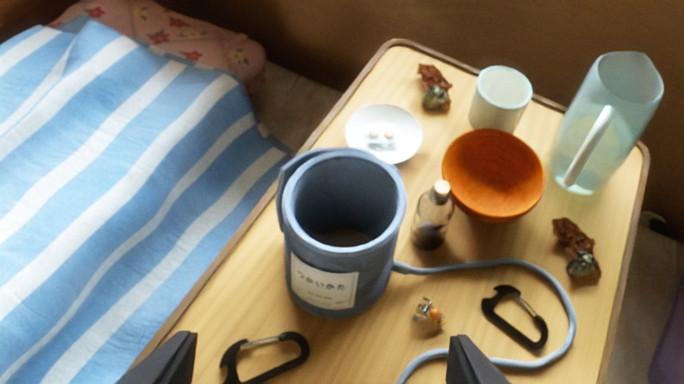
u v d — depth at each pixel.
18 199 0.798
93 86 0.906
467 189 0.699
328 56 1.310
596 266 0.669
